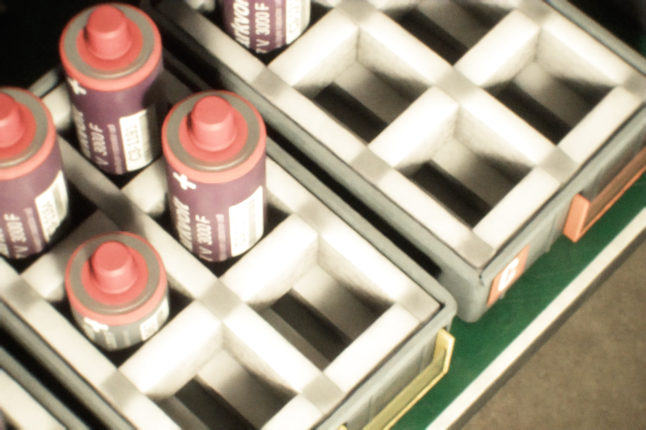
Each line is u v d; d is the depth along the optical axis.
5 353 1.037
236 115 1.009
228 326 1.052
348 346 1.110
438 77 1.138
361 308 1.107
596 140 1.119
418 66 1.141
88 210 1.107
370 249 1.078
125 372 1.037
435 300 1.070
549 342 1.999
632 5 1.234
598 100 1.171
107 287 1.020
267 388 1.077
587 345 1.998
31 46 1.221
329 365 1.043
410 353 1.044
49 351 1.038
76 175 1.098
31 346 1.042
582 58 1.150
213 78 1.149
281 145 1.143
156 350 1.044
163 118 1.088
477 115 1.125
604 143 1.125
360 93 1.183
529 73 1.193
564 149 1.116
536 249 1.126
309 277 1.117
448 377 1.110
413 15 1.226
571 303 1.140
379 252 1.085
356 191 1.107
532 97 1.185
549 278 1.145
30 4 1.238
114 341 1.044
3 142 0.992
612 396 1.969
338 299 1.110
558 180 1.105
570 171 1.107
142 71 1.023
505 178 1.154
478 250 1.079
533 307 1.135
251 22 1.126
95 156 1.099
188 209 1.033
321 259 1.109
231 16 1.133
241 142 1.000
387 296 1.068
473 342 1.122
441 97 1.132
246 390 1.080
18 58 1.216
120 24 1.009
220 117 0.981
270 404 1.076
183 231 1.065
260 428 1.068
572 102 1.183
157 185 1.097
